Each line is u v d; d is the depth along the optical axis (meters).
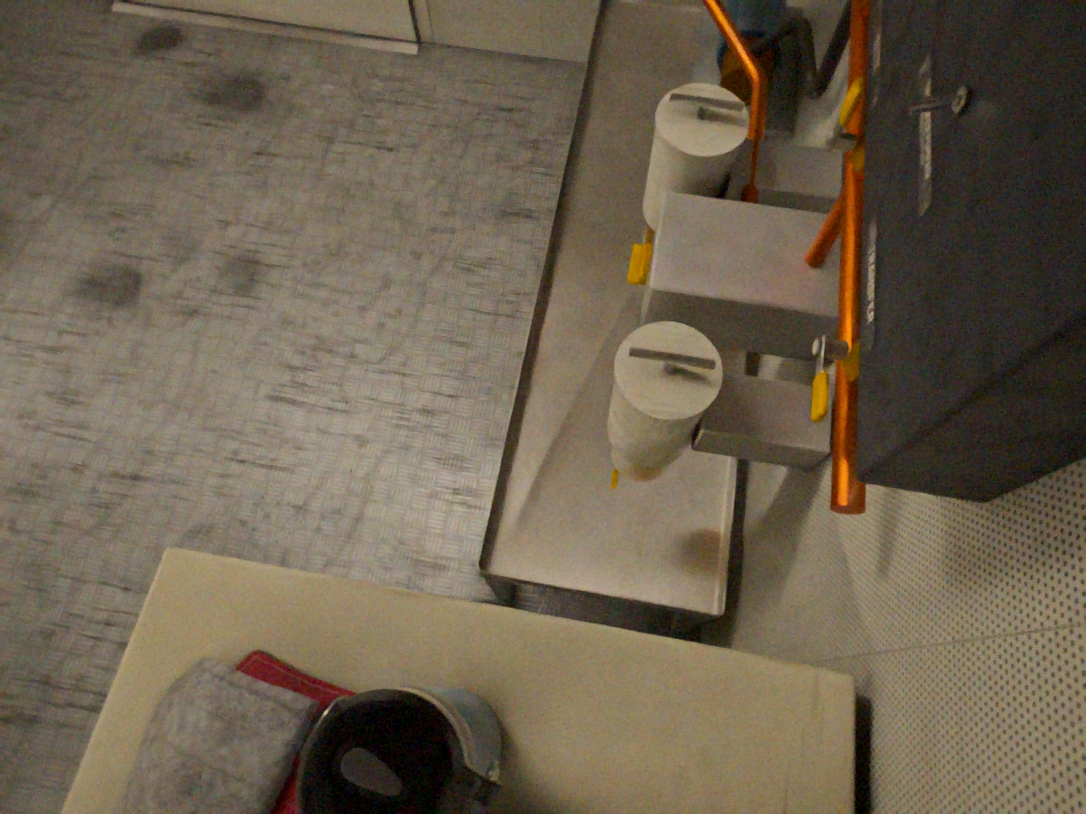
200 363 1.674
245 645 0.600
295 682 0.574
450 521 1.532
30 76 2.001
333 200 1.846
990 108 0.371
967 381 0.346
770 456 0.842
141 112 1.955
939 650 0.509
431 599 0.614
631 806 0.555
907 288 0.438
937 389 0.376
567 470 1.257
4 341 1.696
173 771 0.524
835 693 0.585
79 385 1.653
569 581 1.185
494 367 1.668
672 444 0.837
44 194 1.853
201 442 1.601
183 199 1.848
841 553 0.731
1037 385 0.319
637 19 1.663
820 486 0.834
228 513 1.540
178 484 1.565
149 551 1.511
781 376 1.115
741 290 0.819
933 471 0.431
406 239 1.802
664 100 0.909
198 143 1.915
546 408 1.301
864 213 0.546
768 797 0.557
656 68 1.607
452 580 1.486
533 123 1.940
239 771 0.521
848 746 0.571
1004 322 0.322
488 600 1.471
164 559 0.627
